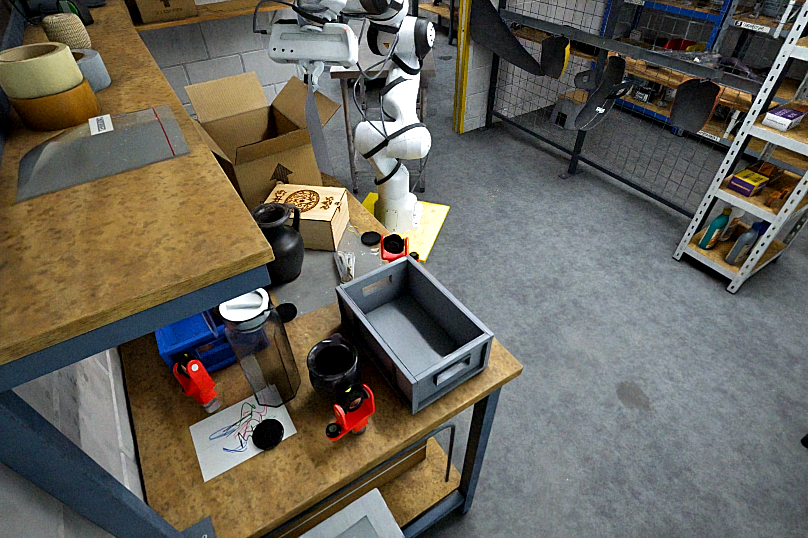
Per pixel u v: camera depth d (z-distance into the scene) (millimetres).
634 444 1712
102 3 1283
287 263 1069
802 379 1909
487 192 3077
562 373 1963
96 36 1031
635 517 1517
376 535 737
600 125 3853
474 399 890
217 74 2482
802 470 1618
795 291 2309
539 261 2527
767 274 2411
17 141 612
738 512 1518
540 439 1737
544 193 3055
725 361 1990
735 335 2100
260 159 1241
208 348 938
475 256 2570
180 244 429
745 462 1647
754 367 1962
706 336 2100
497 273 2459
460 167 3343
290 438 826
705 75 2216
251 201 1299
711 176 3190
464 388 900
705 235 2353
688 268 2459
